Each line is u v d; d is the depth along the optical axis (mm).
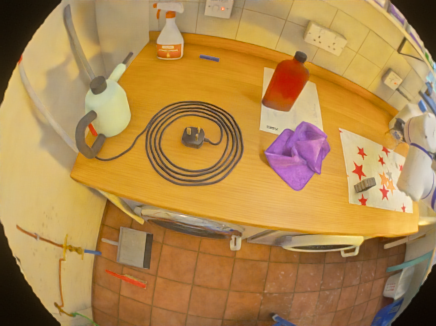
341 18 472
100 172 456
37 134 482
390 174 605
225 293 1138
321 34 539
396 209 544
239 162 526
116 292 1004
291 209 493
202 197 474
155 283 1098
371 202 538
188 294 1101
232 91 626
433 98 663
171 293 1085
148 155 489
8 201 285
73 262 789
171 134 531
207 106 578
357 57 601
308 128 579
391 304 981
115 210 1252
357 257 1339
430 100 595
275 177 523
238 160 520
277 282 1208
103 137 472
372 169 593
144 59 647
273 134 579
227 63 686
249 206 482
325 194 525
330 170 560
